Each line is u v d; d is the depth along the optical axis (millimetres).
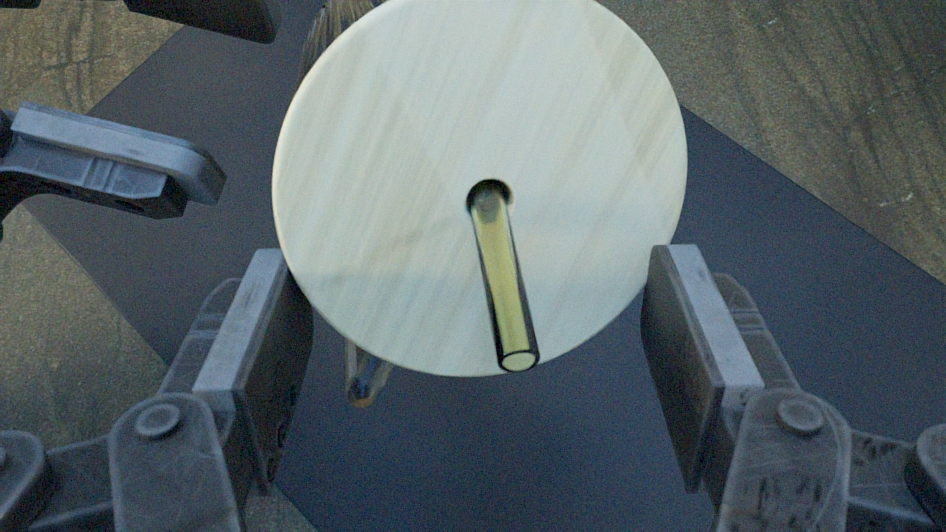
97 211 455
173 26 499
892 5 438
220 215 444
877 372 369
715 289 110
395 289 120
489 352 129
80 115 143
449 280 121
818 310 383
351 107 106
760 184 409
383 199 113
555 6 105
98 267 443
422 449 384
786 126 421
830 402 368
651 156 118
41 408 420
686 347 104
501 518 369
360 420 393
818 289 386
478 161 113
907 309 378
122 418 88
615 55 109
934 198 397
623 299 129
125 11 508
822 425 85
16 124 142
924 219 394
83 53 500
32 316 440
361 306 120
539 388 387
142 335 425
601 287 127
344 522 377
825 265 390
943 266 385
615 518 362
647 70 111
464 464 379
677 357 109
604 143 115
